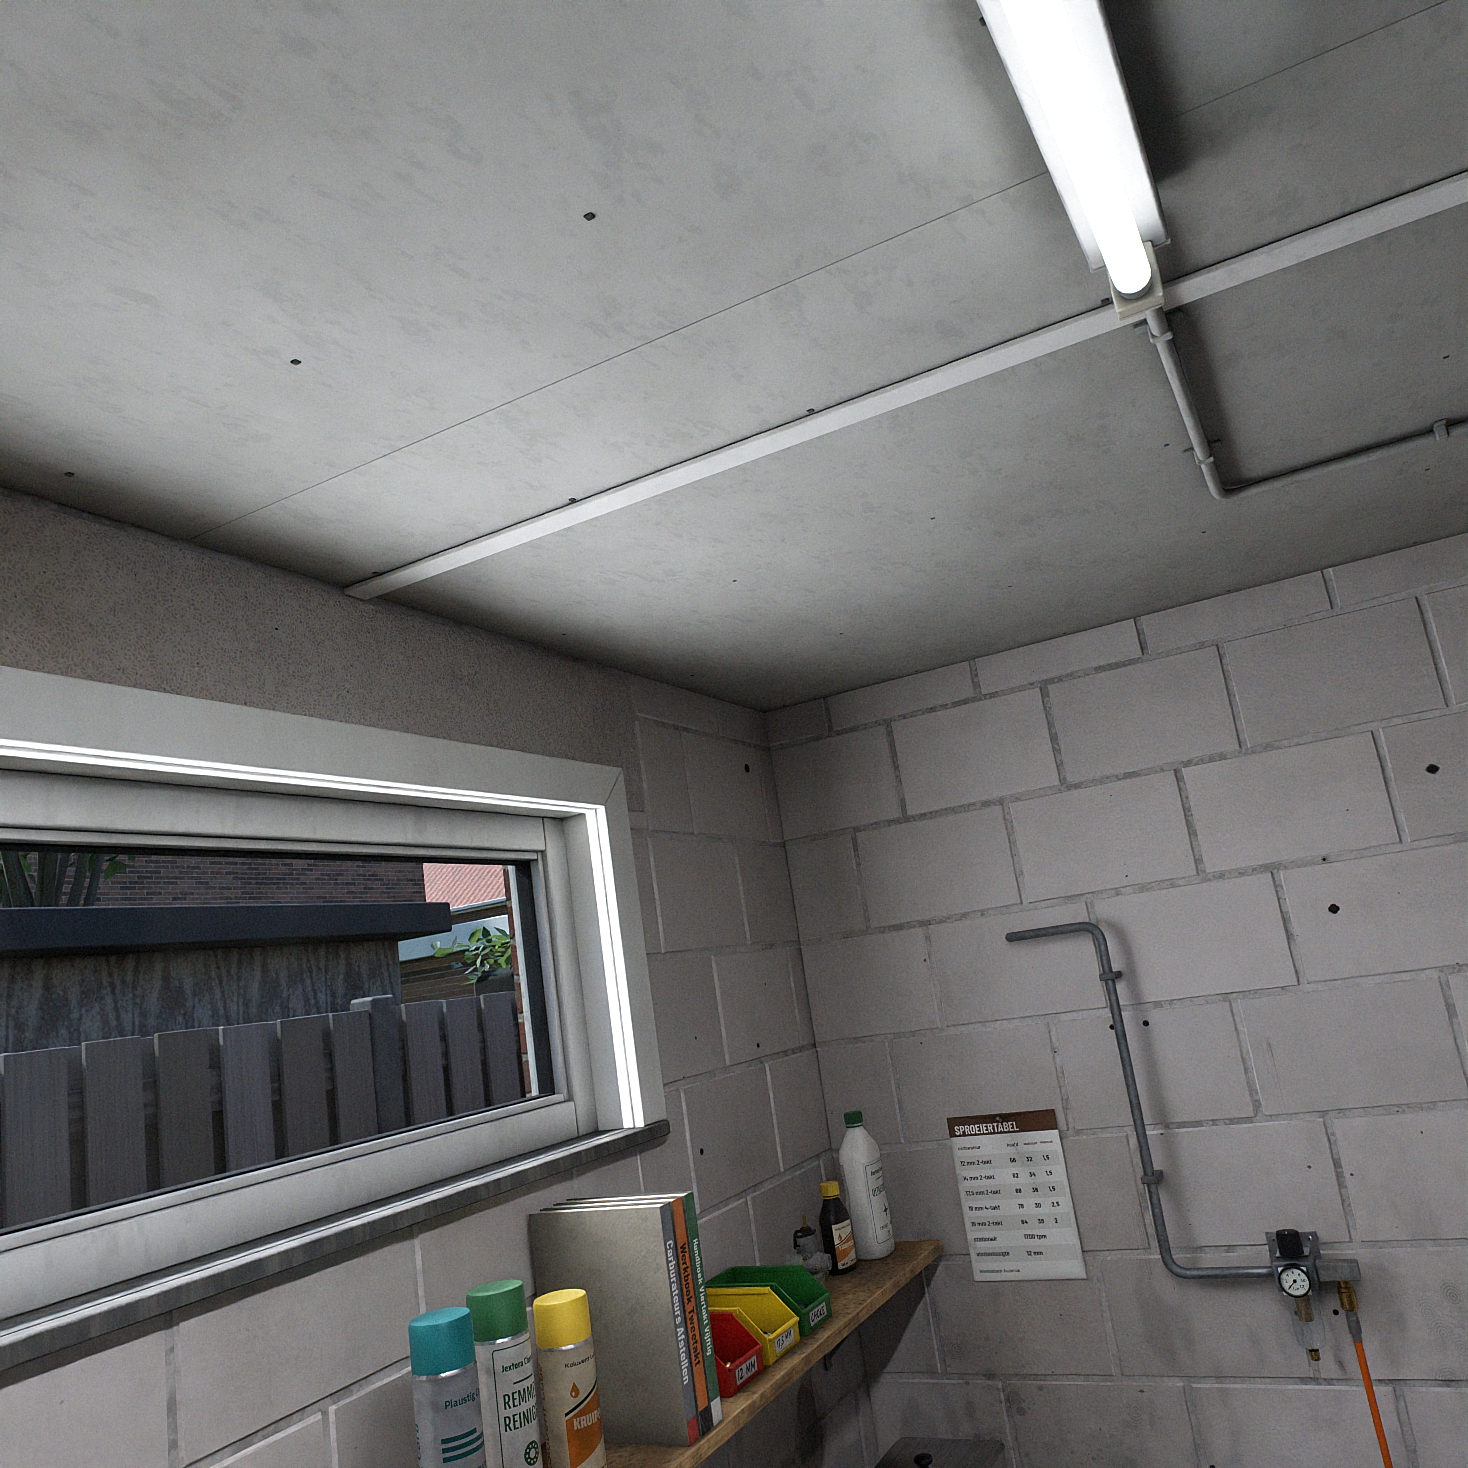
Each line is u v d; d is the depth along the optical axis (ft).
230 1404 3.702
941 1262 7.450
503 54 2.329
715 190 2.820
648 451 4.124
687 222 2.922
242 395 3.397
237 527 4.241
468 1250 4.748
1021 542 5.634
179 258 2.779
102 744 3.746
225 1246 4.025
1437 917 6.427
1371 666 6.719
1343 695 6.766
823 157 2.761
